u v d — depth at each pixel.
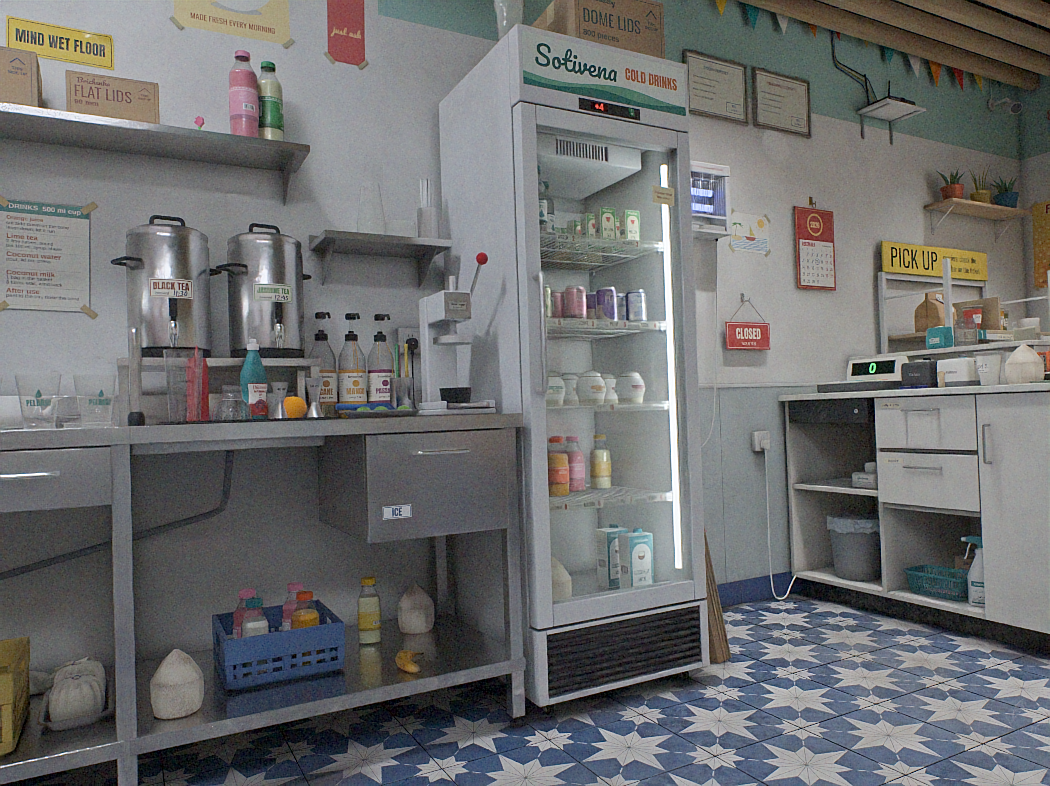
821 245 3.519
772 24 3.447
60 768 1.535
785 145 3.462
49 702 1.675
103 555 2.121
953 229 4.048
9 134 2.012
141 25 2.209
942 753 1.809
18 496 1.506
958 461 2.657
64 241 2.099
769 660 2.508
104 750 1.573
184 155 2.214
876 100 3.779
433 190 2.491
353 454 1.943
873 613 3.023
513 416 2.031
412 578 2.549
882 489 2.927
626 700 2.206
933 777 1.696
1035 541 2.437
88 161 2.134
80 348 2.110
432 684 1.919
